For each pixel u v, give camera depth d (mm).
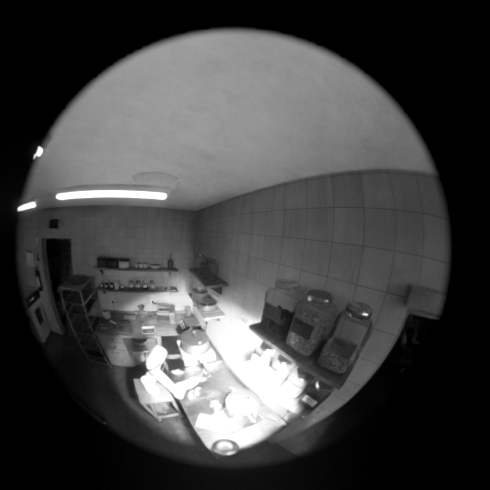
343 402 218
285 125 293
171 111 242
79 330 898
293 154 449
